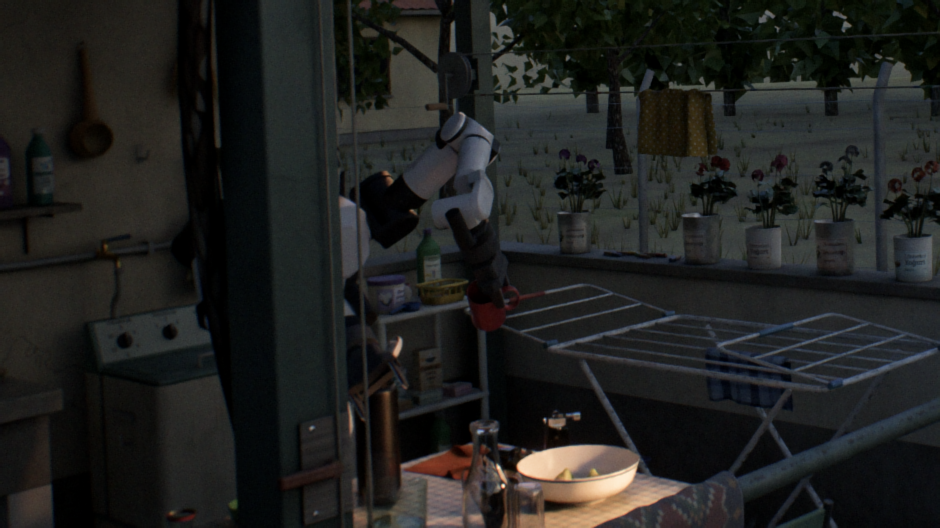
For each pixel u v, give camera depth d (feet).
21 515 12.799
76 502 14.873
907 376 14.814
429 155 11.427
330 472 5.608
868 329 15.097
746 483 7.874
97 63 15.113
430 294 17.177
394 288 16.741
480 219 10.650
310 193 5.646
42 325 14.632
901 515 14.934
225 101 5.663
